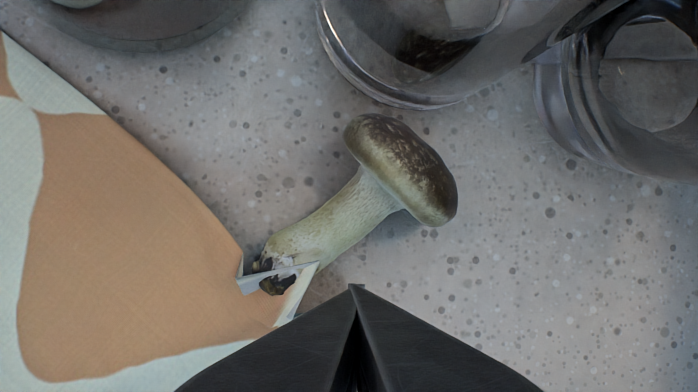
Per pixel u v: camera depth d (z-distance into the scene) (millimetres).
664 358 211
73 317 179
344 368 106
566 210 209
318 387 87
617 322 209
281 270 174
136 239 184
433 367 93
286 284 176
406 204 172
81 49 187
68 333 178
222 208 191
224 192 191
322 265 182
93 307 180
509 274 204
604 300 209
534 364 204
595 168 212
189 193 182
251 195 192
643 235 213
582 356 207
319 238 178
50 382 175
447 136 204
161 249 184
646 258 213
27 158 180
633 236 213
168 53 191
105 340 180
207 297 184
